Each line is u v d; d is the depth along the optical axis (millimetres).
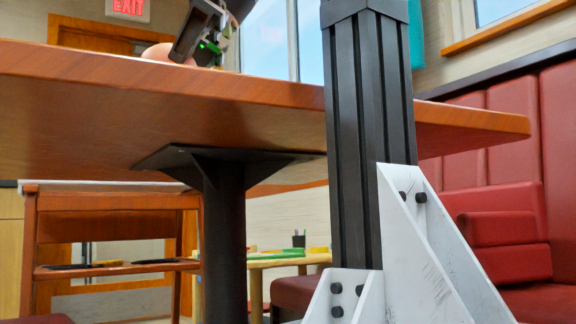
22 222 2428
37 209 1159
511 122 707
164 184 1294
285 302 1295
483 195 1120
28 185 1137
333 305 421
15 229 2408
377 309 381
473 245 901
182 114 520
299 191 2302
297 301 1240
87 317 3152
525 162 1160
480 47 1430
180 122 557
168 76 444
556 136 1102
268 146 737
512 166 1190
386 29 441
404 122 449
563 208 1062
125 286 3303
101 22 3392
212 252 813
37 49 390
